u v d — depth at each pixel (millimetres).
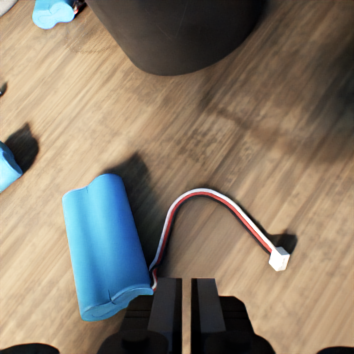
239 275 197
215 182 226
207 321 88
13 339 223
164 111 266
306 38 253
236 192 219
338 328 171
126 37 252
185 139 248
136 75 292
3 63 361
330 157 210
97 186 229
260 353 72
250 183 218
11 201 275
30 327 223
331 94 227
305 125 224
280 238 198
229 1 237
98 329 209
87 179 261
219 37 251
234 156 230
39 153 288
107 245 209
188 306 198
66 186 264
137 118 271
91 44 329
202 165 235
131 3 222
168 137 254
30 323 225
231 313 102
